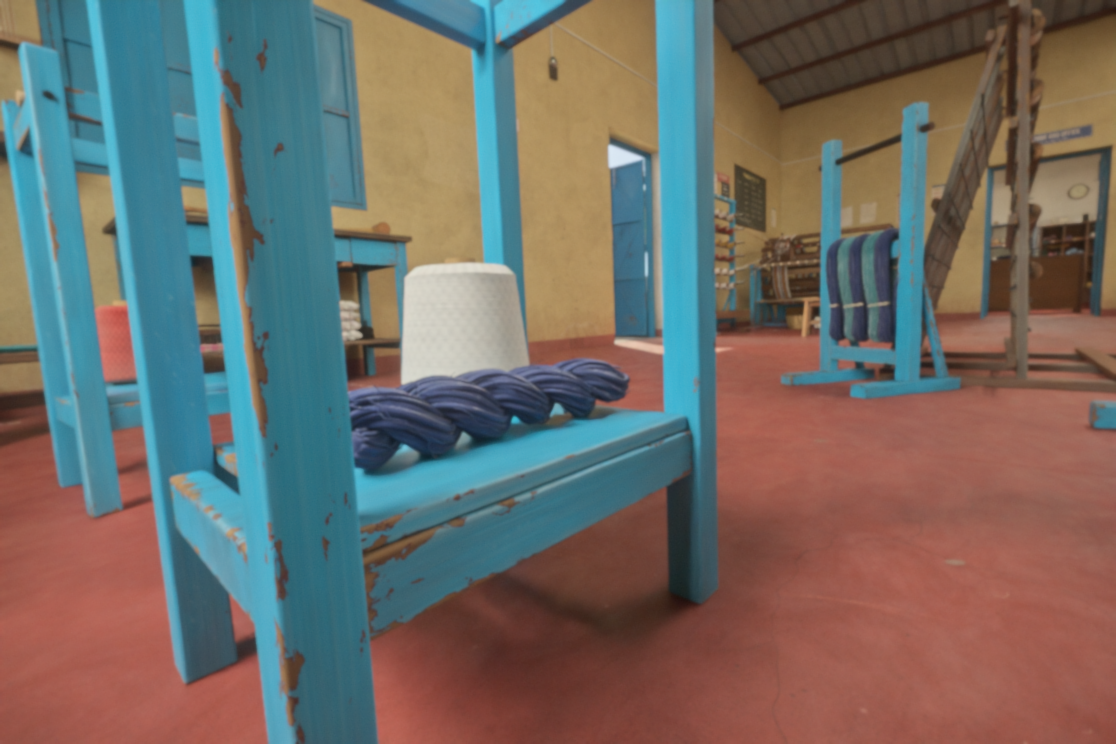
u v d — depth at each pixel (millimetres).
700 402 490
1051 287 7723
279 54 208
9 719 397
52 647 487
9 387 1907
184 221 412
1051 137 6286
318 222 222
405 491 307
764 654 435
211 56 196
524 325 695
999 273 8097
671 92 473
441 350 499
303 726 226
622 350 4013
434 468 352
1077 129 6134
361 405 340
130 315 412
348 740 242
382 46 2988
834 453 1010
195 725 383
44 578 627
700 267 479
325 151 223
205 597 434
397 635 483
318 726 231
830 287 1845
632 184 5746
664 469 460
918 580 539
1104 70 5945
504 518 319
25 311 1931
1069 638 439
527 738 359
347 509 237
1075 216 9547
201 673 434
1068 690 381
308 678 227
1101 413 1102
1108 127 5973
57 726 388
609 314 4839
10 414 1912
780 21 6259
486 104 650
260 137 204
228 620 447
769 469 928
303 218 217
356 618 242
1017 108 1706
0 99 1863
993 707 368
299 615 223
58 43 1970
